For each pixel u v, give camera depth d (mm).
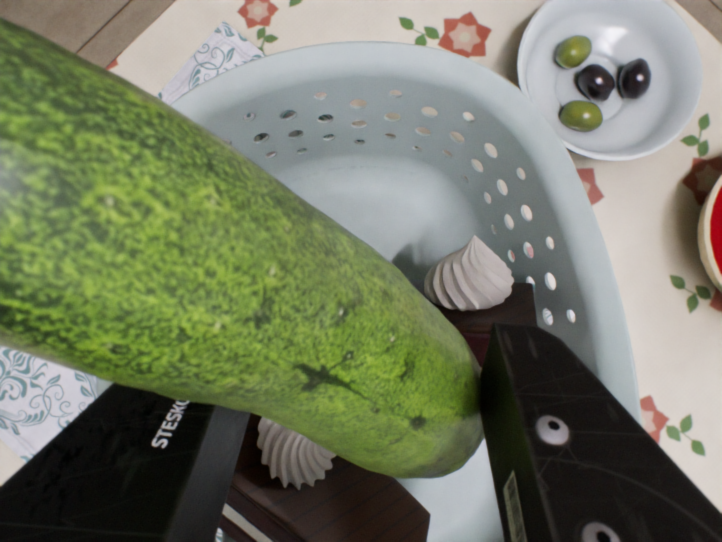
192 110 193
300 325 71
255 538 196
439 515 264
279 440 176
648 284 275
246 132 218
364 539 203
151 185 54
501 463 103
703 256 253
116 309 54
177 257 56
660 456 86
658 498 79
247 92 196
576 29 272
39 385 277
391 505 223
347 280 79
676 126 251
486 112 198
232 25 288
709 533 75
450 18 286
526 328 114
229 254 61
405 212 275
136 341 57
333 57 193
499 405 107
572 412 94
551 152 189
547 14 258
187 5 290
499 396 107
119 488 78
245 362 67
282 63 192
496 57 284
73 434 87
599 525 74
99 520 74
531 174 199
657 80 269
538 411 94
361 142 255
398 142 249
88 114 51
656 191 278
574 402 96
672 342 272
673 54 261
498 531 253
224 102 195
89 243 50
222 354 64
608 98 268
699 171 278
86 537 72
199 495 85
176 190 56
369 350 84
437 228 274
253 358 68
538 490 81
